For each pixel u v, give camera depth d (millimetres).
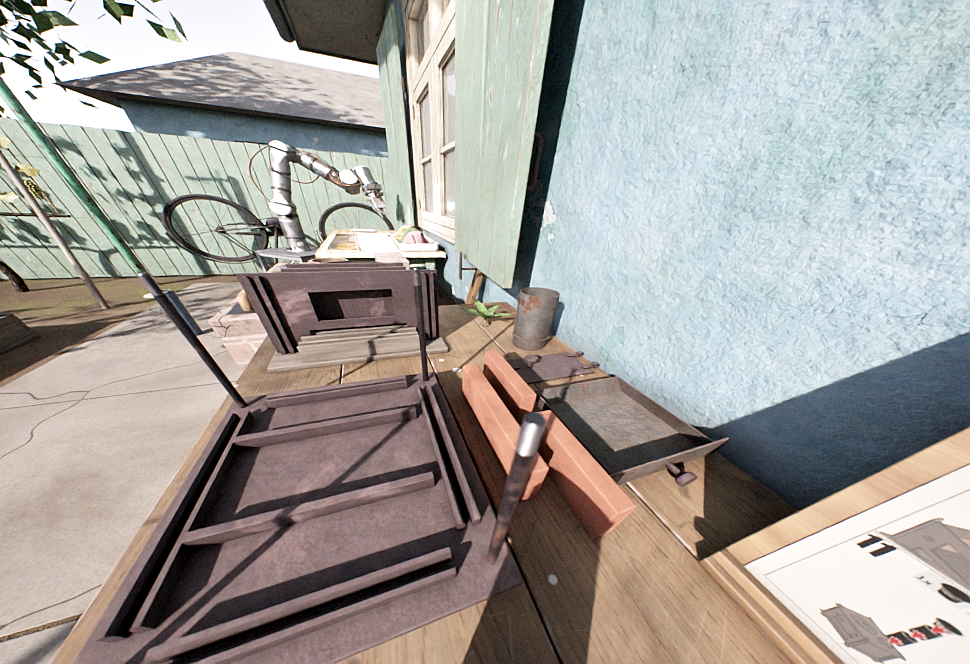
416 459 279
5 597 636
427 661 181
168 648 148
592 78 457
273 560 197
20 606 624
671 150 364
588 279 549
